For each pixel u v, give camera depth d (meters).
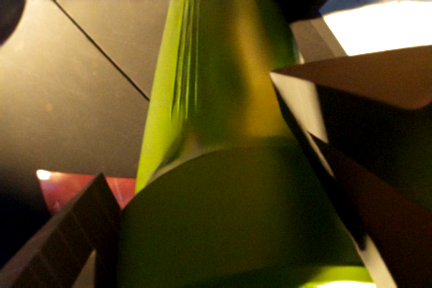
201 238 0.065
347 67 0.050
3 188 0.342
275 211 0.066
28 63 0.252
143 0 0.235
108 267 0.073
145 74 0.273
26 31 0.234
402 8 0.244
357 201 0.055
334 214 0.068
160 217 0.073
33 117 0.286
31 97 0.273
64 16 0.233
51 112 0.285
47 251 0.054
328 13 0.247
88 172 0.335
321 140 0.065
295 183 0.071
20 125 0.290
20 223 0.384
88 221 0.071
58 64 0.257
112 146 0.317
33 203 0.361
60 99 0.278
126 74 0.272
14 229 0.392
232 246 0.063
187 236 0.067
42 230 0.063
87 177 0.338
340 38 0.261
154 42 0.257
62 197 0.355
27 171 0.328
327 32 0.258
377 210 0.053
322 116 0.055
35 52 0.247
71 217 0.065
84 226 0.069
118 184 0.347
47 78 0.264
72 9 0.231
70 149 0.314
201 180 0.074
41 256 0.052
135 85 0.282
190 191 0.073
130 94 0.284
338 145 0.052
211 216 0.068
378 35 0.260
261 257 0.061
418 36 0.260
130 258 0.073
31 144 0.306
